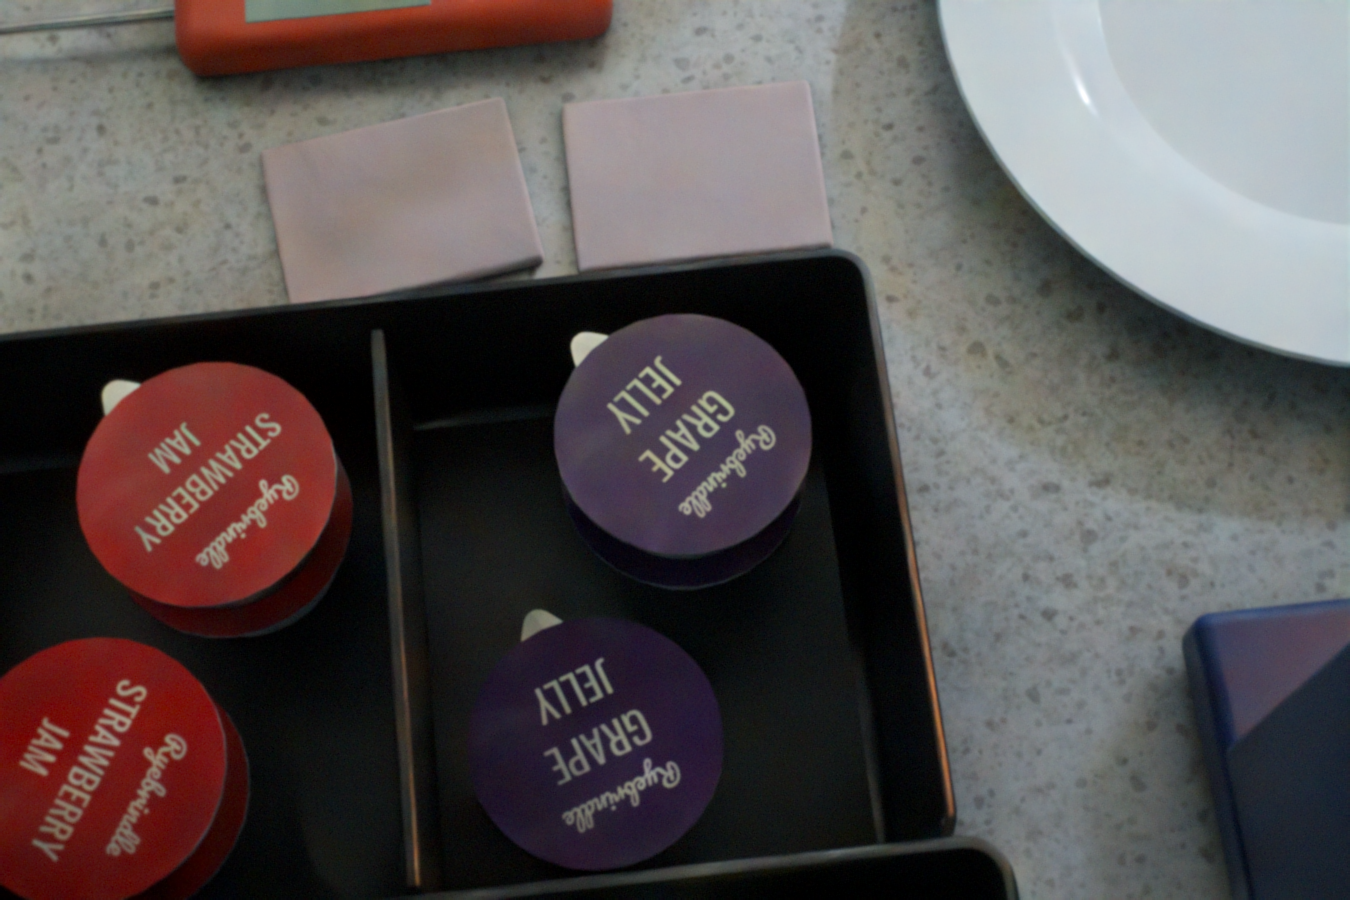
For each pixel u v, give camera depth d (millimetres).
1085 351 468
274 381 416
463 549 451
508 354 440
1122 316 471
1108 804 432
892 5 501
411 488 442
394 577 400
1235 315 451
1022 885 426
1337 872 352
